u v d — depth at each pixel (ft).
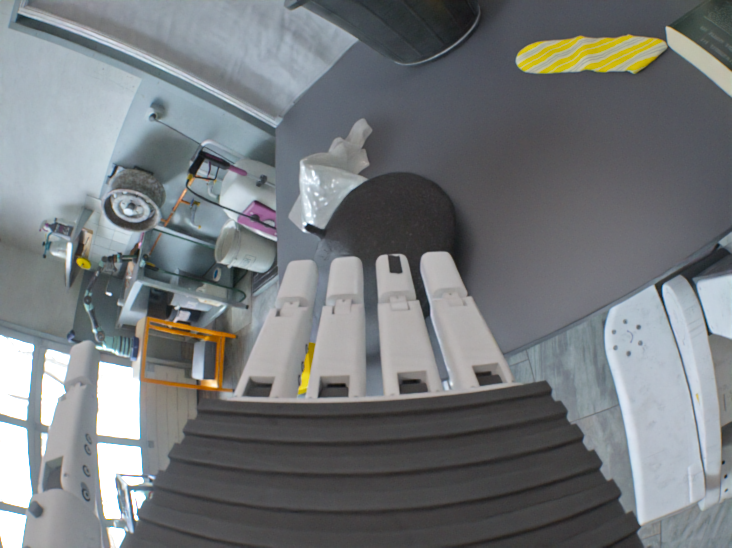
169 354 8.911
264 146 5.635
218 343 7.478
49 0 1.062
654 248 0.780
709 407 1.000
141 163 5.192
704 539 1.034
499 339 1.114
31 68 2.497
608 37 0.952
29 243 5.893
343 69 2.489
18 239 5.590
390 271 0.434
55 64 2.727
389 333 0.325
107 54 3.097
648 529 1.619
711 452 0.926
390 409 0.187
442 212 1.204
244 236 6.630
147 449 6.905
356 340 0.318
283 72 2.656
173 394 8.299
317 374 0.276
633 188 0.861
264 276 7.380
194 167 4.022
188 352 9.423
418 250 1.152
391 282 0.415
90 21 1.497
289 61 2.555
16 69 2.309
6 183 4.037
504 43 1.384
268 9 2.065
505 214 1.217
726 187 0.579
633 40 0.844
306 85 2.835
